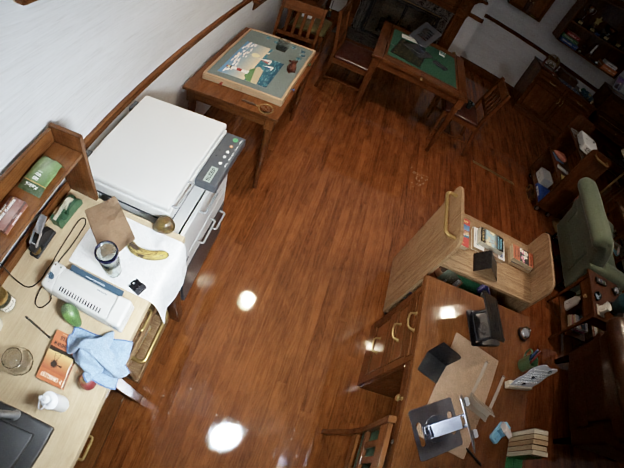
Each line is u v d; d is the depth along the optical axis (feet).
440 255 6.211
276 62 8.089
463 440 4.672
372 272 8.870
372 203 10.050
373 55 9.782
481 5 13.056
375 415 7.024
